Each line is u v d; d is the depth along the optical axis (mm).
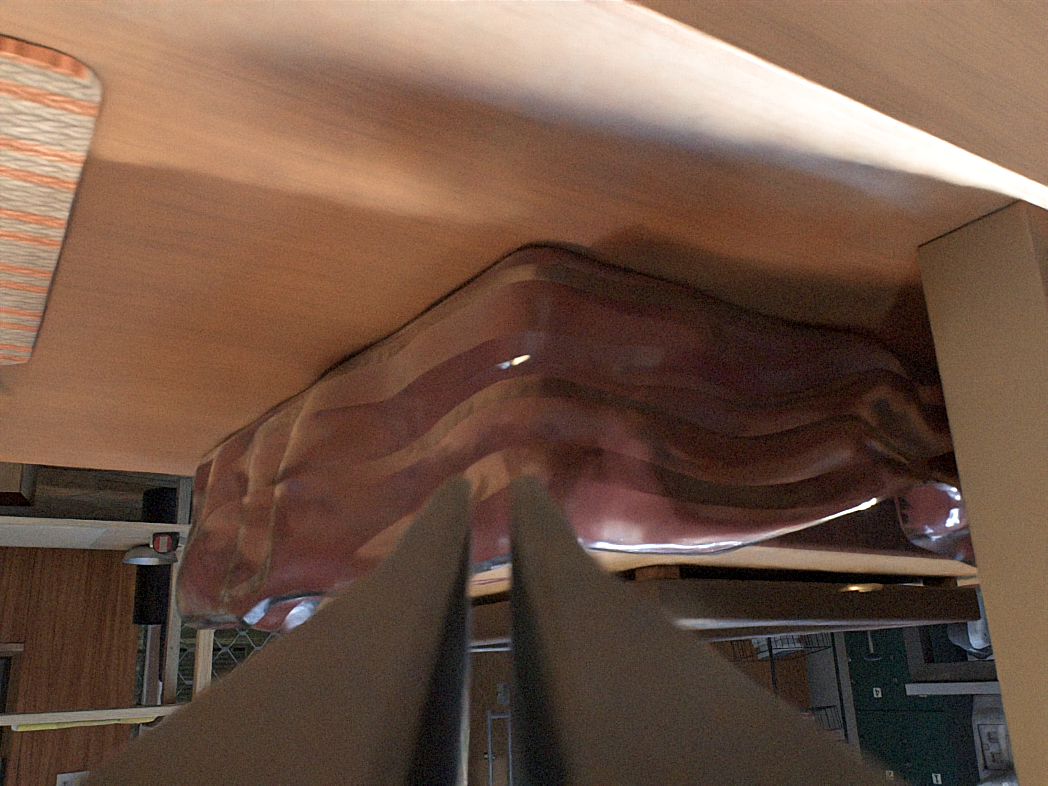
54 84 184
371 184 235
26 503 2656
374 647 61
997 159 242
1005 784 2419
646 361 277
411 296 304
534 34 183
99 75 188
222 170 225
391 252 272
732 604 332
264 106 201
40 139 202
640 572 329
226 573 425
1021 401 249
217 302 301
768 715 54
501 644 521
